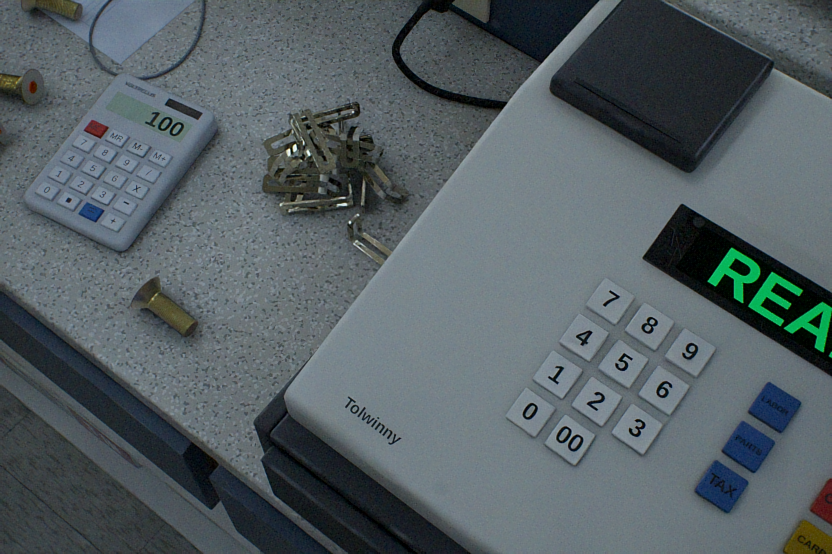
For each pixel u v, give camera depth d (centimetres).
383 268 68.1
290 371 81.5
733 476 60.8
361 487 66.3
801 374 62.5
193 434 79.2
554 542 61.4
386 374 65.8
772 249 65.1
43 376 133.2
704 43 70.7
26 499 168.6
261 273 85.6
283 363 81.8
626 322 64.9
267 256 86.3
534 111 70.1
